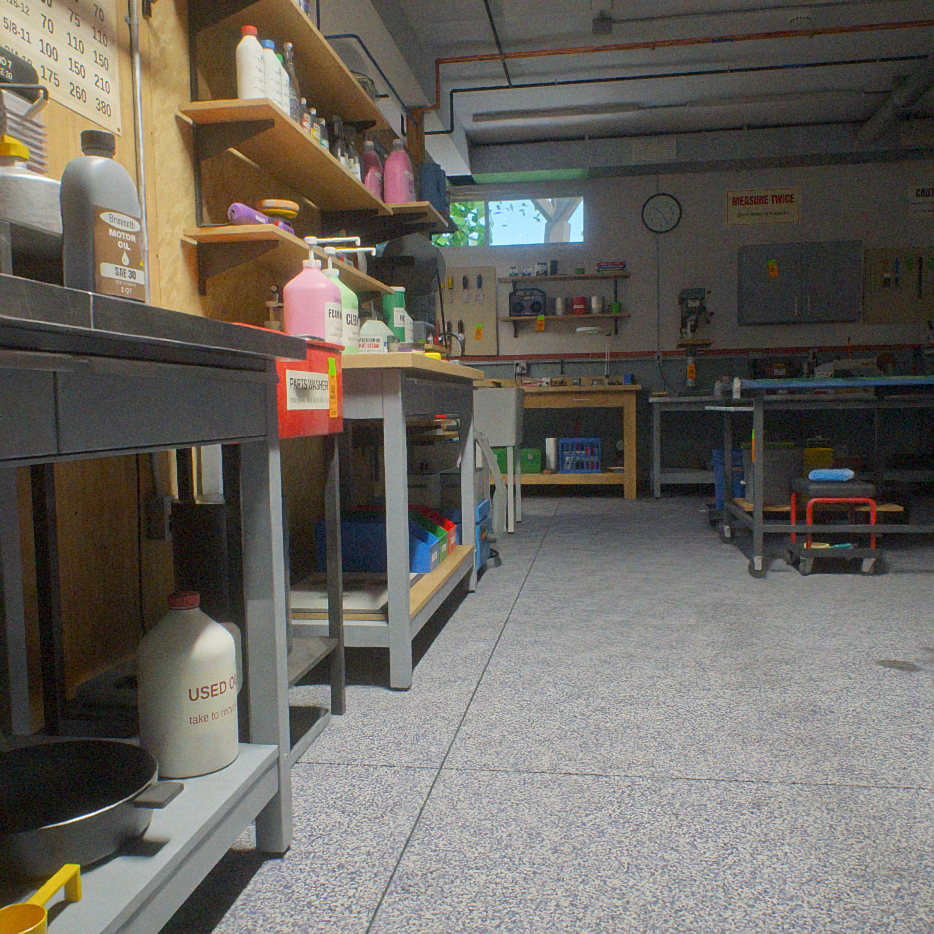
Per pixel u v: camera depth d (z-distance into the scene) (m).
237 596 1.638
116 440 1.018
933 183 7.234
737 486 5.175
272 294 3.055
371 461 4.302
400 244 4.412
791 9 4.926
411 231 4.057
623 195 7.600
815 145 6.952
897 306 7.322
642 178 7.566
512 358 7.845
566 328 7.756
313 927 1.328
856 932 1.290
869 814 1.655
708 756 1.939
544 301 7.563
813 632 2.954
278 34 2.707
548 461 7.443
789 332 7.486
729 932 1.296
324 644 2.172
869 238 7.338
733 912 1.346
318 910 1.373
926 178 7.239
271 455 1.486
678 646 2.816
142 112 2.200
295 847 1.572
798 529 3.818
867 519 5.015
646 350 7.670
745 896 1.389
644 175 7.500
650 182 7.559
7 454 0.832
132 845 1.172
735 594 3.556
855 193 7.327
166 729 1.373
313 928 1.326
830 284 7.127
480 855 1.531
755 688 2.391
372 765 1.929
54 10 1.847
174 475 2.350
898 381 3.622
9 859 1.055
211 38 2.593
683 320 7.454
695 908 1.359
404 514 2.381
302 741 1.990
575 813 1.681
